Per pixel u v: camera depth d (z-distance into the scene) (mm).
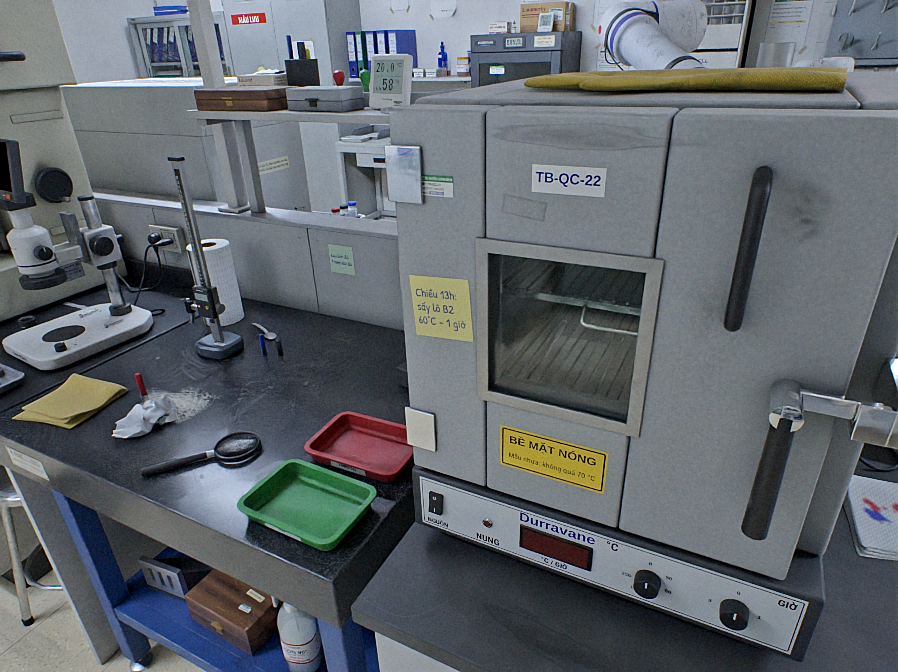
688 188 497
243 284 1713
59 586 1560
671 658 682
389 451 1041
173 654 1574
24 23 1482
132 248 1890
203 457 1035
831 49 3329
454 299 657
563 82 646
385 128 4860
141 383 1232
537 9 3755
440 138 583
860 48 3270
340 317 1586
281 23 4417
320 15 4241
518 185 566
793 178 459
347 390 1238
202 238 1712
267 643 1320
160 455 1059
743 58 3530
